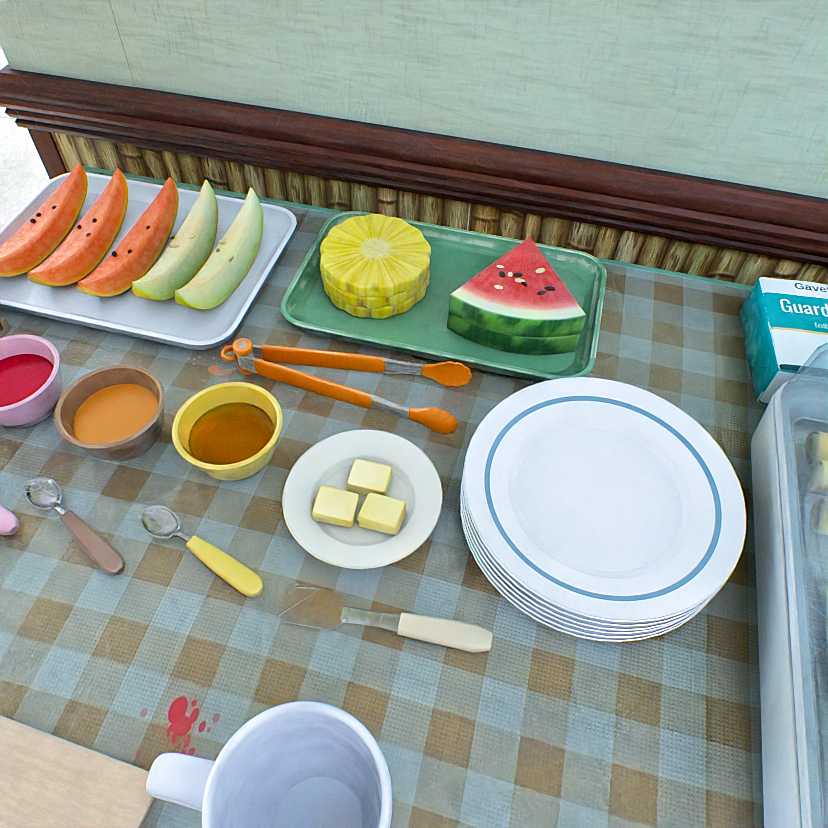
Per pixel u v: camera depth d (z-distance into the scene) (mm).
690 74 560
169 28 647
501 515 453
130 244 646
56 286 616
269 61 647
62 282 618
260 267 658
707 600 421
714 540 445
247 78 667
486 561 448
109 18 653
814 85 541
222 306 625
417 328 612
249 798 354
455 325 602
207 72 673
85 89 710
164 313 619
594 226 691
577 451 493
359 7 587
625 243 697
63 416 507
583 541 450
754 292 602
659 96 580
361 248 615
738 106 569
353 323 615
